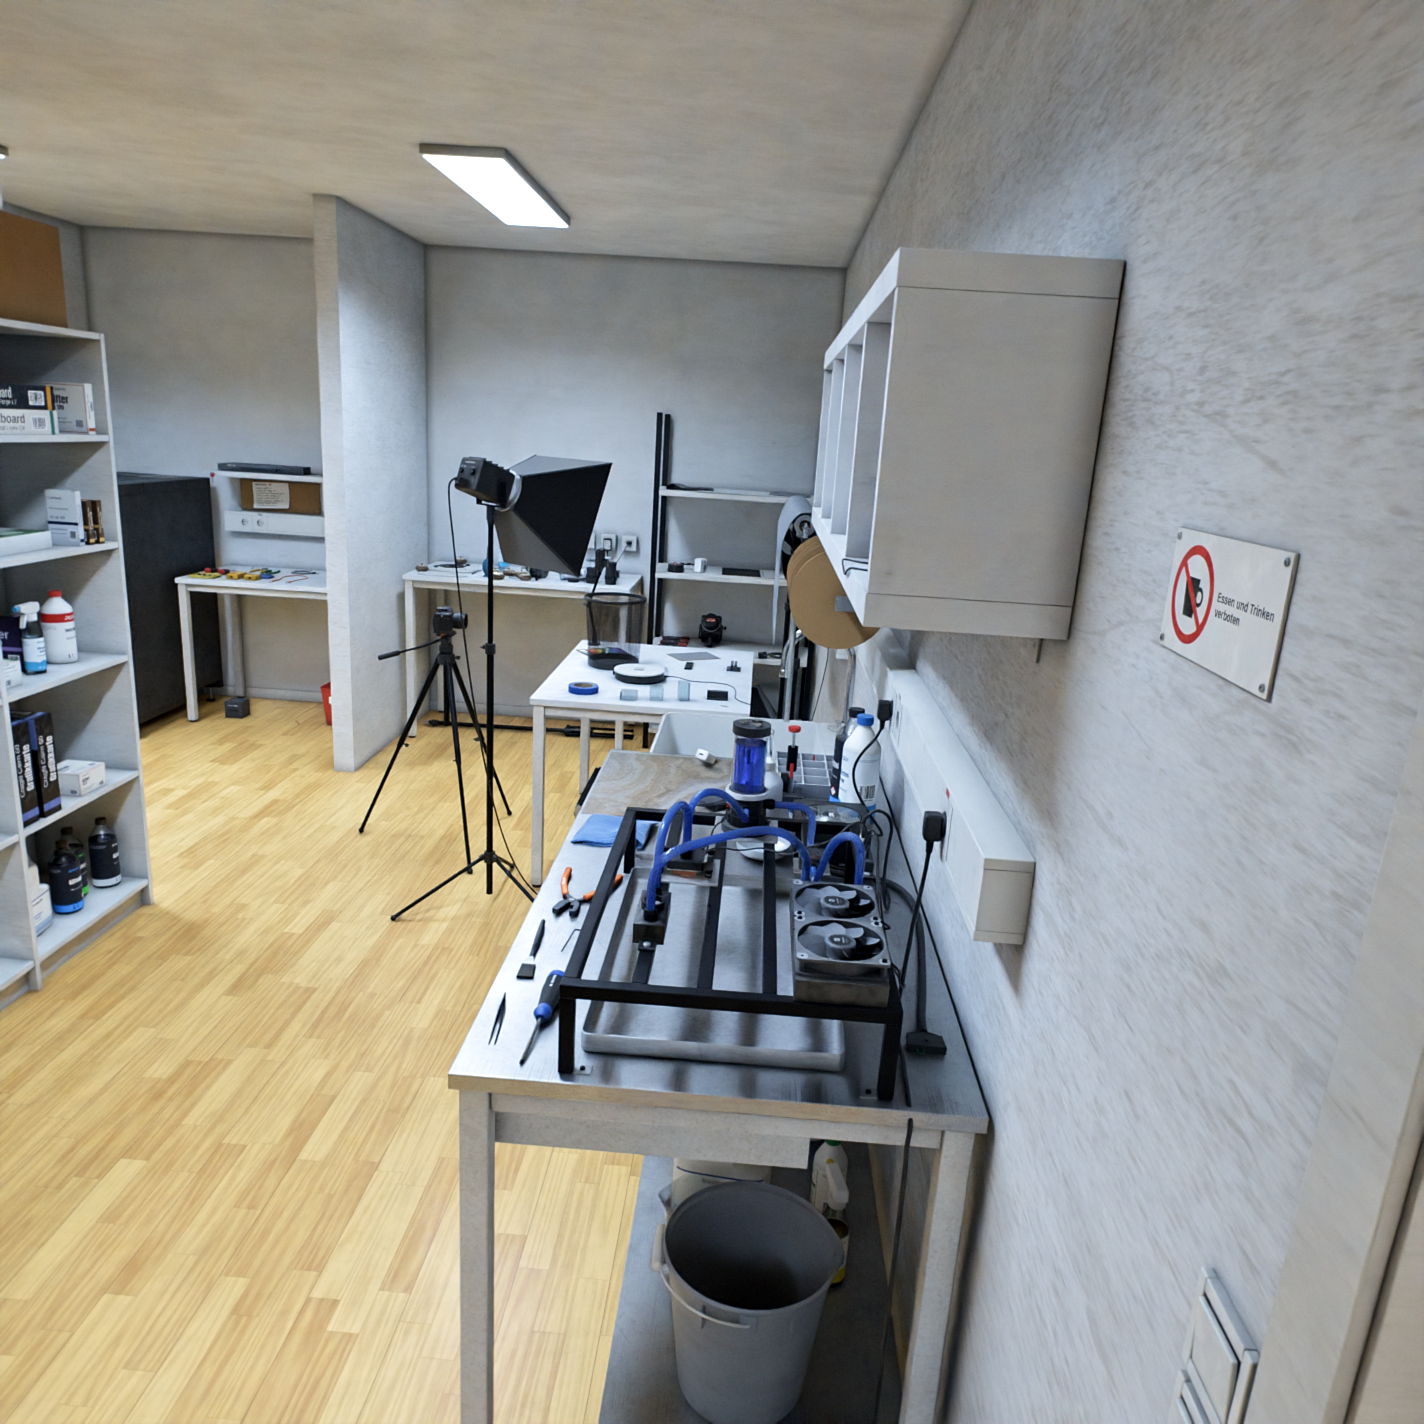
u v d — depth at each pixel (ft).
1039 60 4.919
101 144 12.421
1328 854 2.040
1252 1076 2.272
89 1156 7.968
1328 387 2.160
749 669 14.556
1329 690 2.077
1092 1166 3.201
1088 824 3.461
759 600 19.662
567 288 18.408
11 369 10.481
